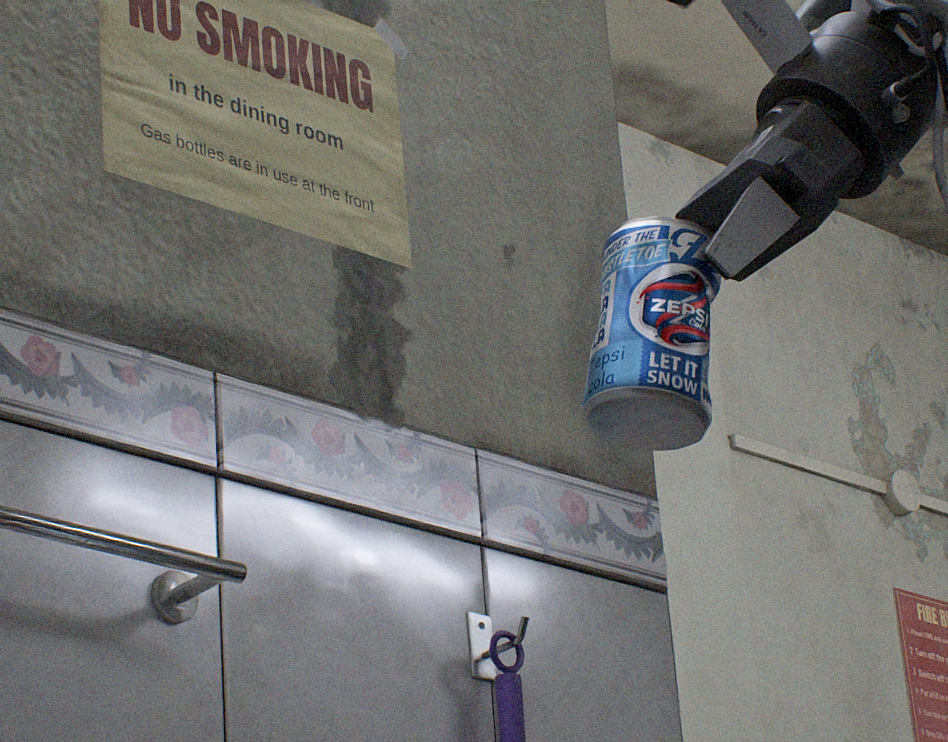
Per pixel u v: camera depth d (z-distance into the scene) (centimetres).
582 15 242.9
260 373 200.5
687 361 148.4
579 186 233.8
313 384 203.8
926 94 160.5
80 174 195.7
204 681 186.5
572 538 216.5
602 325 150.7
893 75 159.0
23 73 195.5
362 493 202.7
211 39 209.6
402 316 213.0
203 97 206.7
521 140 230.7
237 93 209.4
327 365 205.5
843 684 538.4
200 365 196.8
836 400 571.2
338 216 212.0
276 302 204.3
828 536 552.5
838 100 157.7
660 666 218.5
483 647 205.3
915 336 599.7
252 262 204.1
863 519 562.5
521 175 229.0
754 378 554.9
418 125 222.5
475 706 203.0
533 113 233.1
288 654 192.5
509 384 218.5
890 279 601.2
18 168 191.9
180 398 193.9
